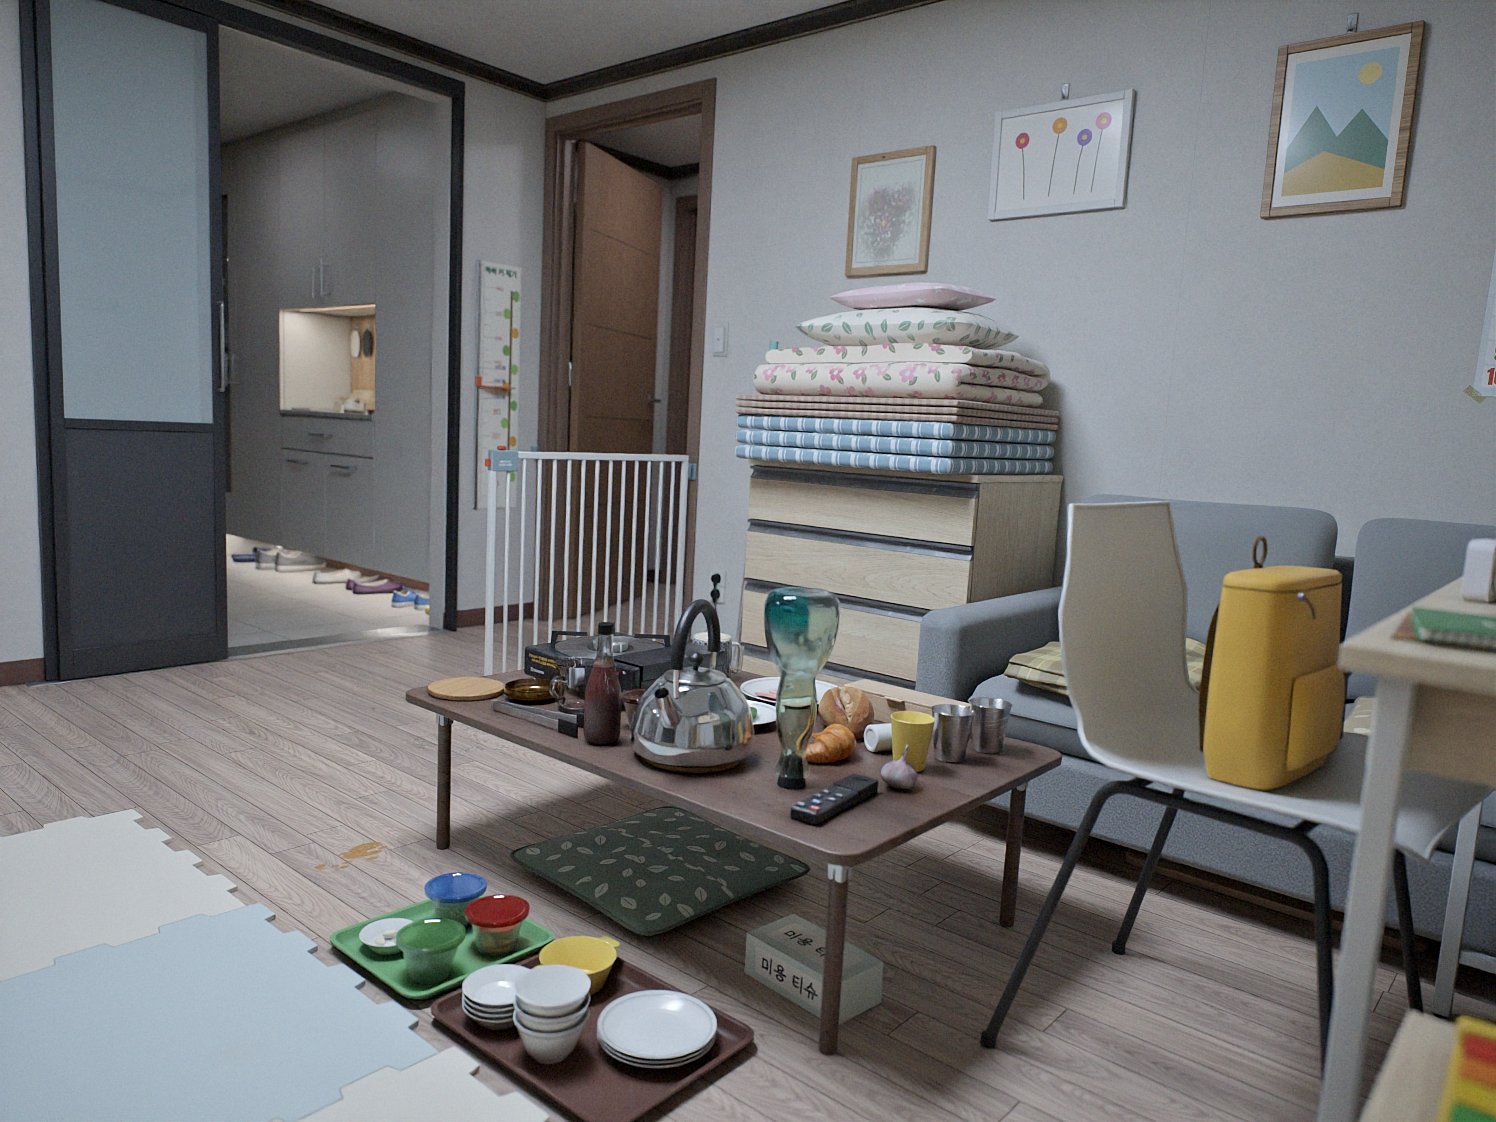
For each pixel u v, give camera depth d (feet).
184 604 11.261
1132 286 9.164
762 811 4.977
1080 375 9.526
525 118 13.926
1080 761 7.018
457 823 7.397
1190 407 8.912
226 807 7.466
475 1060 4.693
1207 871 7.103
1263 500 8.584
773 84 11.598
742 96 11.899
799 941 5.477
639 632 14.493
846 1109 4.489
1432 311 7.736
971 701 6.185
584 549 15.320
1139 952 6.030
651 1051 4.701
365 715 9.885
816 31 11.150
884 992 5.450
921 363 8.527
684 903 6.066
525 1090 4.503
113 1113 4.174
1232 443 8.711
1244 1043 5.154
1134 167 9.084
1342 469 8.192
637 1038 4.799
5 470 10.001
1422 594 6.931
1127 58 9.060
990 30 9.873
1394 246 7.865
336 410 17.643
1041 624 8.557
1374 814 2.926
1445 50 7.578
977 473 8.605
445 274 13.368
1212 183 8.676
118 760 8.311
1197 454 8.901
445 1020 4.866
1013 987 4.923
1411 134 7.748
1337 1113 3.041
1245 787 4.445
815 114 11.254
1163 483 9.103
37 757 8.281
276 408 17.201
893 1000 5.377
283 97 15.090
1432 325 7.742
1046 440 9.476
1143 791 4.561
